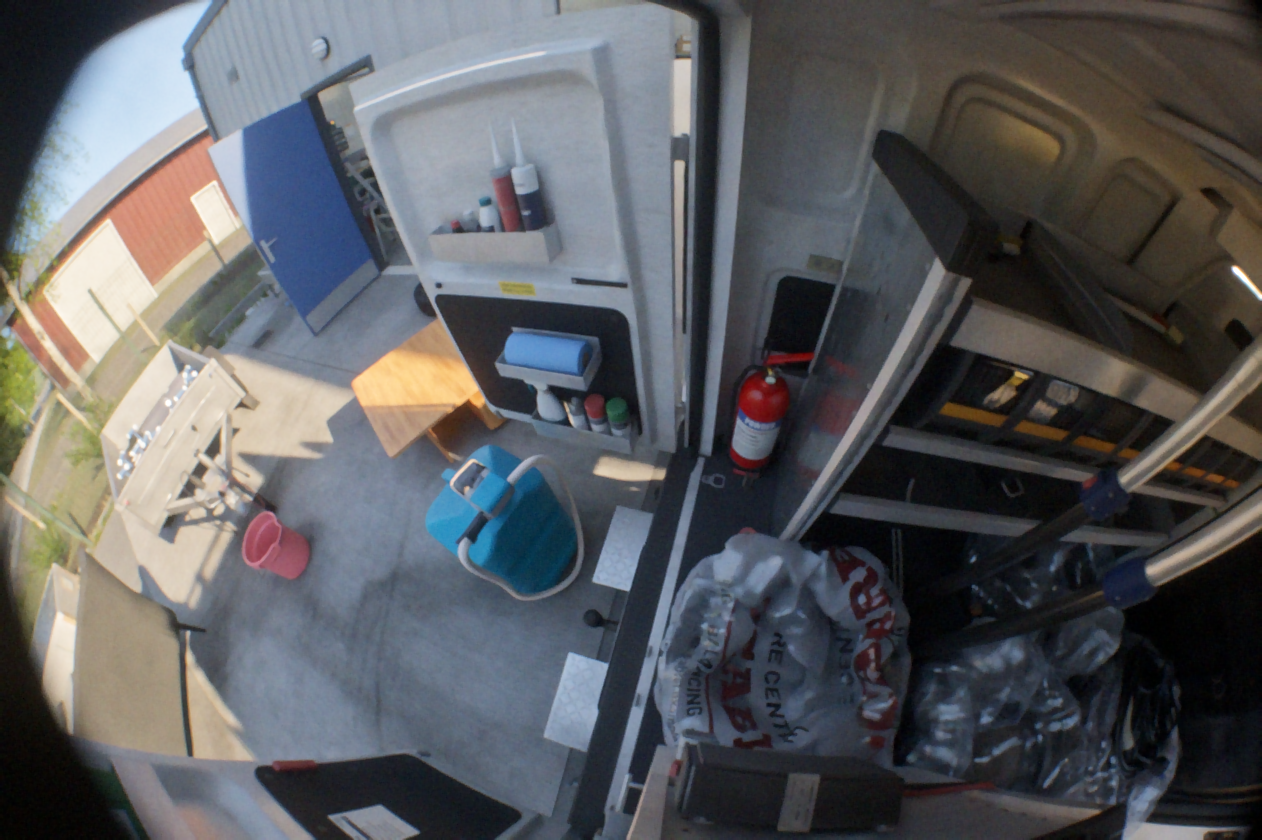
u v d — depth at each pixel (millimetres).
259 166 1537
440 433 2027
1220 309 428
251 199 1590
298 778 274
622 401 1114
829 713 688
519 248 763
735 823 282
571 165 650
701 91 551
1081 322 416
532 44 449
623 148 598
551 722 934
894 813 247
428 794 482
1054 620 411
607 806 672
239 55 1087
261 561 1136
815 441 809
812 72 492
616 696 894
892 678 740
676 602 988
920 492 772
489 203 707
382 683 1158
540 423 1214
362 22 1254
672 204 688
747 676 818
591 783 730
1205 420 208
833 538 1167
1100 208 459
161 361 1523
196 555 1264
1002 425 457
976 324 347
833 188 679
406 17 1299
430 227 814
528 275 869
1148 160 301
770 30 413
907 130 501
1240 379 152
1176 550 222
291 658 1105
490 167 668
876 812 251
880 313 504
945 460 824
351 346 2549
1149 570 257
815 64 478
